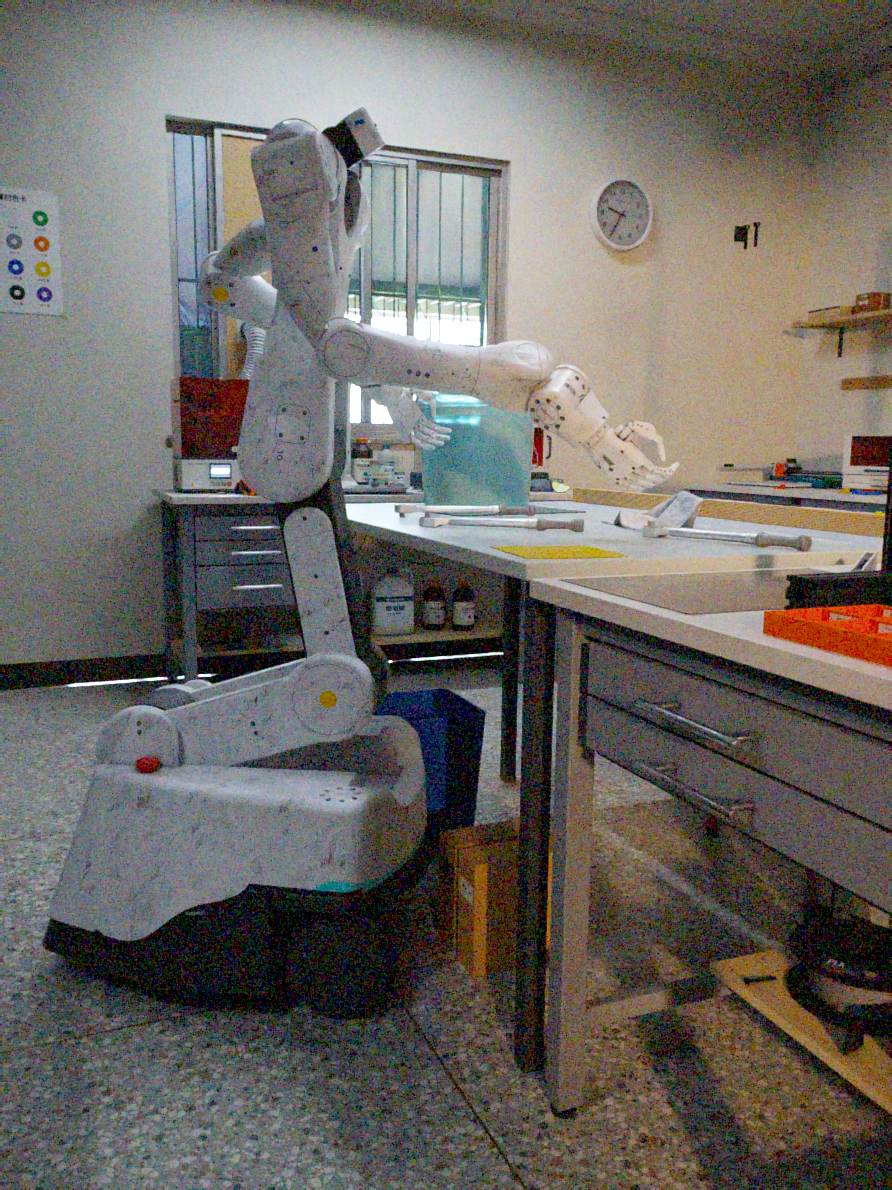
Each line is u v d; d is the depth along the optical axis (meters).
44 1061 1.553
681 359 4.704
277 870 1.611
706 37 4.443
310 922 1.642
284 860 1.607
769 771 0.977
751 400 4.888
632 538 1.741
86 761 2.976
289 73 3.855
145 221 3.739
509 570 1.414
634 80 4.402
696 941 1.946
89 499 3.809
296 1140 1.383
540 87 4.244
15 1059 1.558
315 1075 1.523
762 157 4.705
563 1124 1.422
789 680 0.960
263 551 3.462
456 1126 1.415
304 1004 1.711
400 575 4.071
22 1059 1.558
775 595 1.226
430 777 2.321
